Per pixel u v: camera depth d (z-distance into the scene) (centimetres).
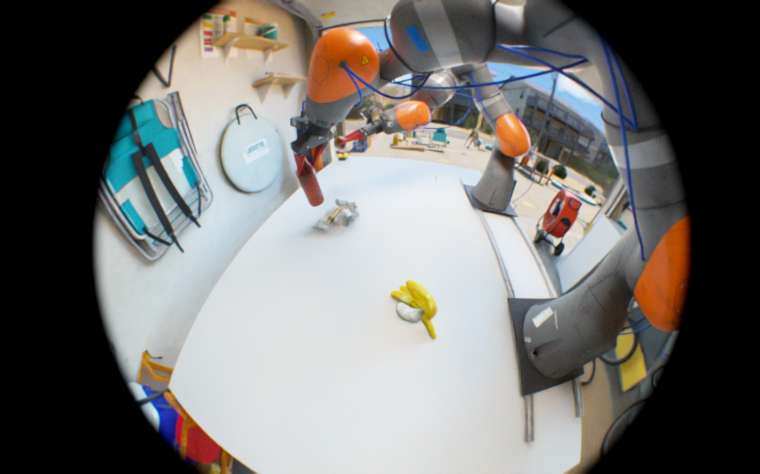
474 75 40.3
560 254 141.8
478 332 36.9
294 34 60.2
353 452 17.0
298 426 19.3
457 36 9.1
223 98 45.4
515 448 13.8
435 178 103.6
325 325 37.5
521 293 44.6
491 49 9.7
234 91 49.9
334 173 105.3
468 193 85.7
